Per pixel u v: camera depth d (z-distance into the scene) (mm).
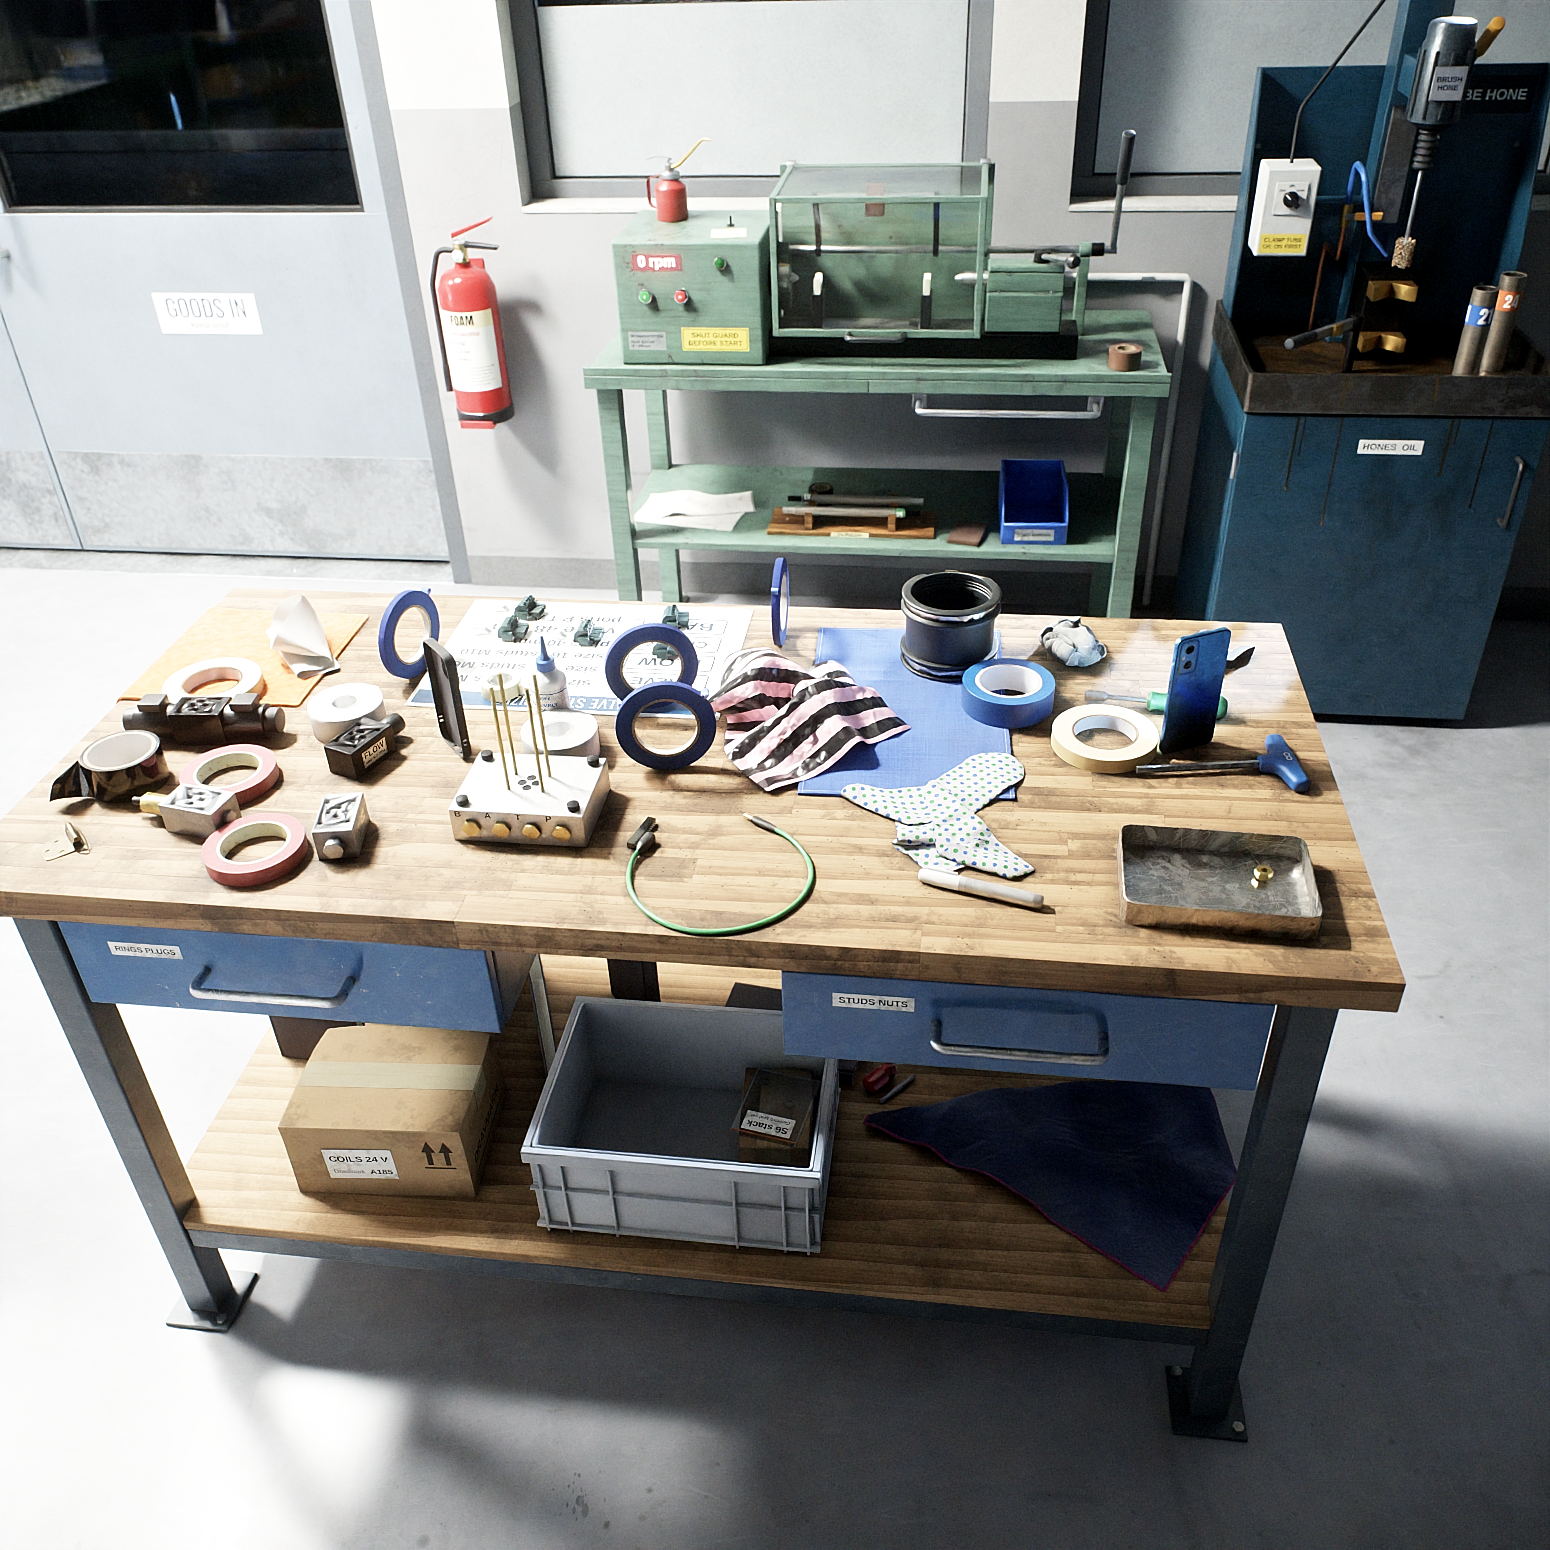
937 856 1544
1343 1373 1939
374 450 4023
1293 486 2995
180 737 1787
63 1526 1818
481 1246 1901
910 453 3674
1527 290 3244
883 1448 1870
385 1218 1945
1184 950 1410
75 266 3826
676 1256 1878
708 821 1620
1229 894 1478
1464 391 2829
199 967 1626
